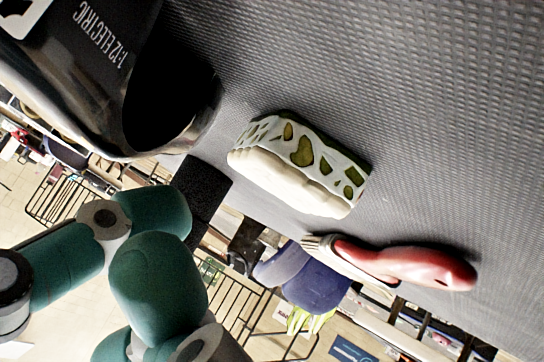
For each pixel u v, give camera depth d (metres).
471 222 0.193
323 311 2.858
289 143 0.190
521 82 0.102
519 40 0.092
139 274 0.122
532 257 0.191
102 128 0.153
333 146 0.194
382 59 0.123
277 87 0.178
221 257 8.240
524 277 0.219
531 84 0.101
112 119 0.155
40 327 13.866
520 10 0.086
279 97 0.185
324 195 0.191
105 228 0.157
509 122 0.118
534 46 0.091
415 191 0.196
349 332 22.034
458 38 0.101
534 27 0.087
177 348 0.120
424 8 0.098
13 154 4.216
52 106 0.138
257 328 23.543
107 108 0.151
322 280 2.770
